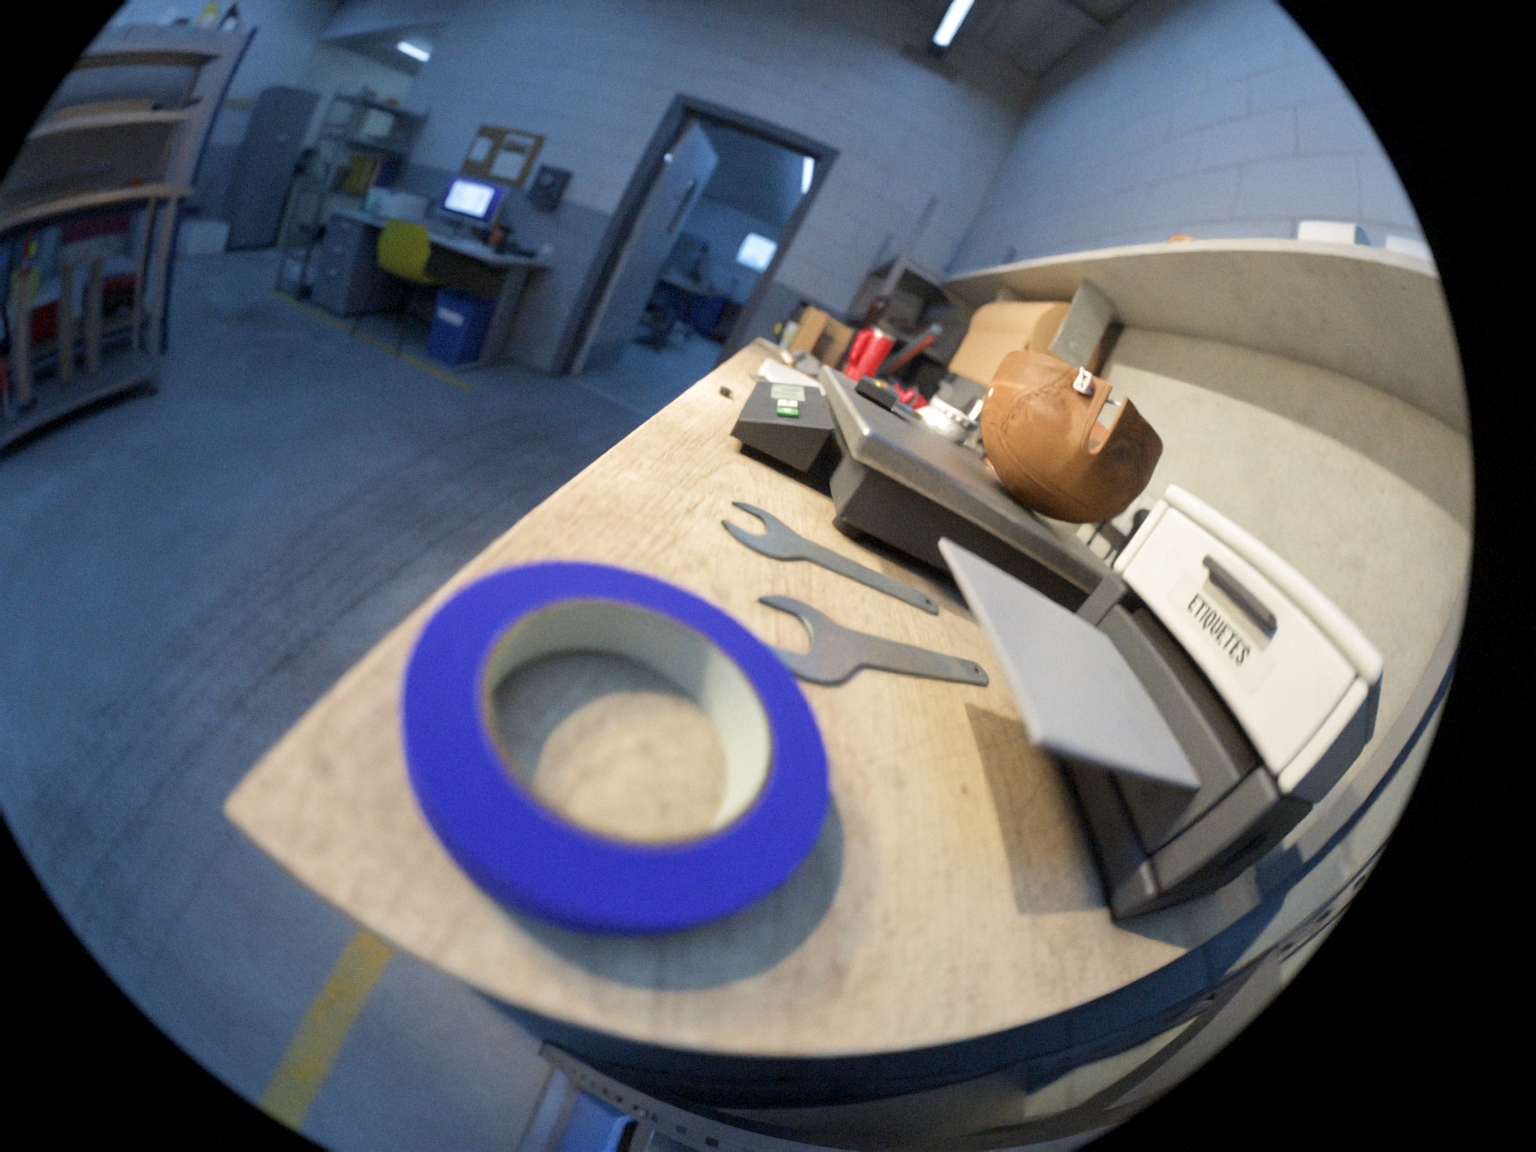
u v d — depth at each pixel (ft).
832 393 1.549
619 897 0.225
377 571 3.729
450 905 0.216
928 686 0.719
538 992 0.181
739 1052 0.171
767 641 0.662
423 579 3.954
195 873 0.867
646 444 1.104
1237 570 0.424
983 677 0.798
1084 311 2.343
